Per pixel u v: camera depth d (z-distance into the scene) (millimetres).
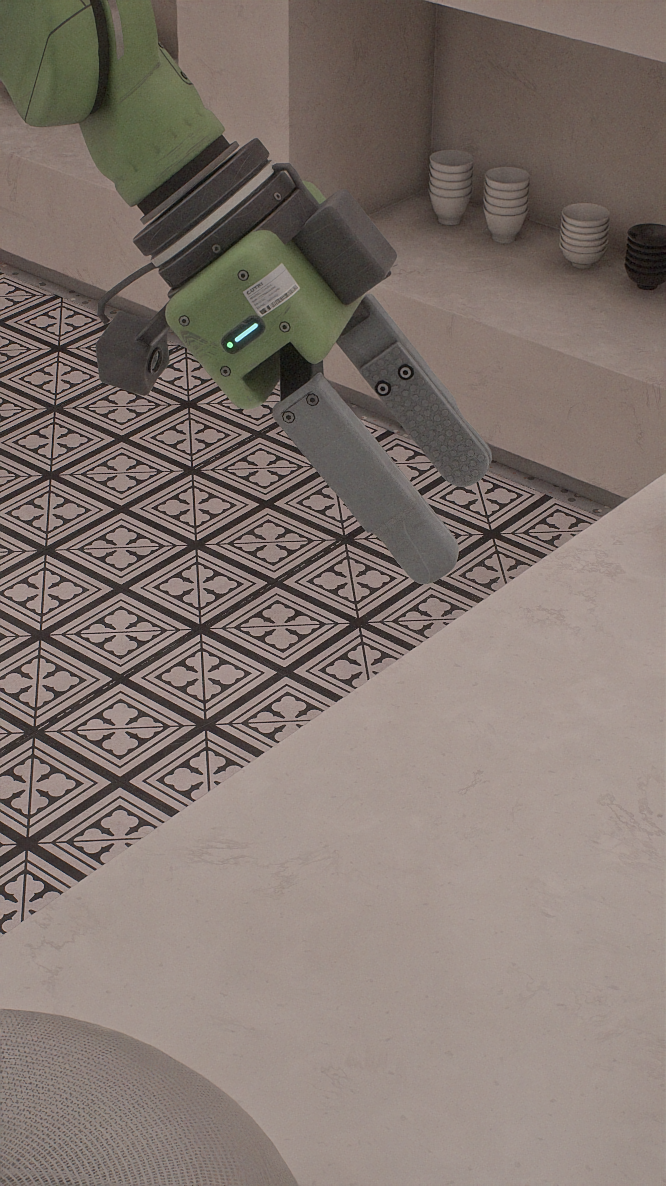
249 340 762
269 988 909
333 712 1082
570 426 2960
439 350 3067
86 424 3217
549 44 3142
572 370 2913
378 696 1094
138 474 3086
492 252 3200
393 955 927
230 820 1006
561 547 1223
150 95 768
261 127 3116
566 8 2663
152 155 774
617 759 1050
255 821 1006
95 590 2817
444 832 1000
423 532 782
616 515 1254
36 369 3374
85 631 2733
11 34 773
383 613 2775
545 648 1133
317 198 834
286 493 3042
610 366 2873
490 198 3184
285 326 757
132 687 2626
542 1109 851
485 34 3214
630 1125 844
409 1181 818
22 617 2759
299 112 3085
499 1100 855
